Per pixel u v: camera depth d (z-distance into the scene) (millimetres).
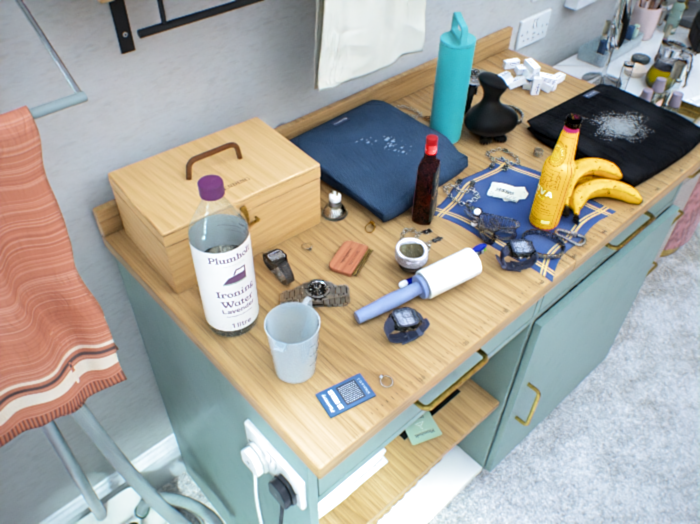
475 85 1433
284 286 1050
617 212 1207
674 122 1388
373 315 985
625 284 1586
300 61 1276
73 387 912
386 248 1122
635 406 1944
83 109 1013
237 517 1489
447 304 1026
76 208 1101
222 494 1498
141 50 1027
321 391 896
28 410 874
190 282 1035
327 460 822
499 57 1680
